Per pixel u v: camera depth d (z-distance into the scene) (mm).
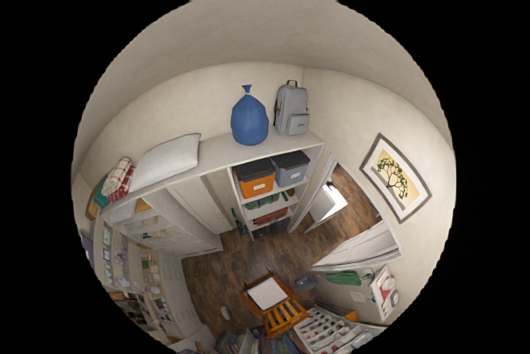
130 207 592
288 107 714
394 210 368
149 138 624
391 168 372
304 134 924
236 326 963
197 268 1782
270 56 393
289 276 1774
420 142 157
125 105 283
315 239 2257
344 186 3203
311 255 2030
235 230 2431
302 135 910
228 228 1872
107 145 337
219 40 132
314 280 1503
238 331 865
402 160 292
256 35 132
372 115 393
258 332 861
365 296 445
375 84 270
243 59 454
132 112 389
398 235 325
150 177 499
